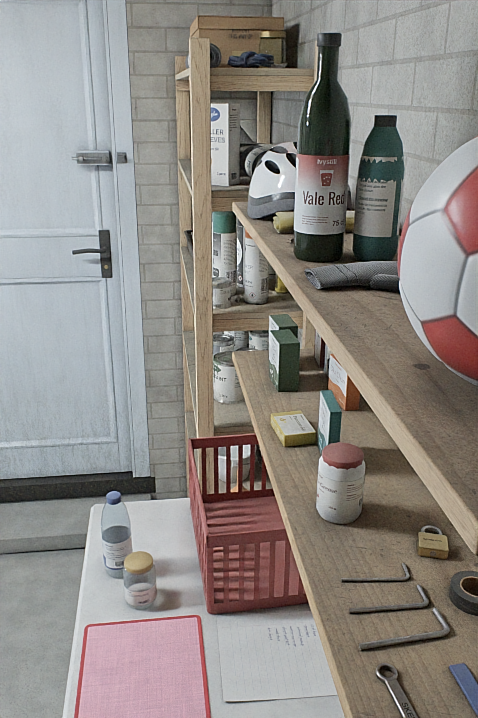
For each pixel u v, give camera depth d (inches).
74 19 89.67
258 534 51.73
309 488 41.70
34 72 91.44
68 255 101.06
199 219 63.81
